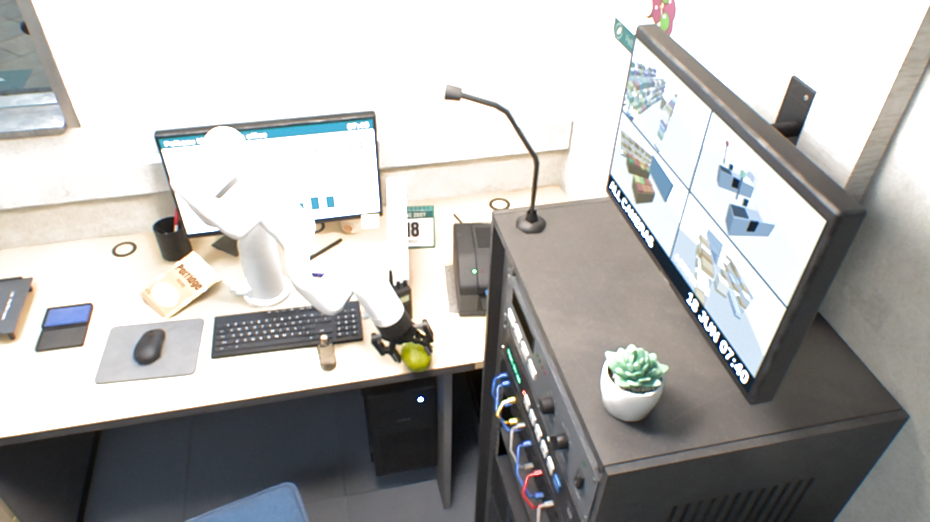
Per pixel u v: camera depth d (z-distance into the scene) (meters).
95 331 1.744
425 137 2.001
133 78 1.757
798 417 0.959
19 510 1.755
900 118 0.916
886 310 0.984
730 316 0.883
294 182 1.833
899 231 0.942
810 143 1.031
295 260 1.401
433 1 1.796
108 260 1.954
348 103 1.930
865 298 1.020
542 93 2.044
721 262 0.886
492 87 1.995
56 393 1.594
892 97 0.886
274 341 1.705
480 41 1.896
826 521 1.145
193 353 1.688
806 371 1.023
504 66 1.960
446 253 1.997
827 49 1.028
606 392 0.931
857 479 1.063
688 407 0.970
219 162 1.364
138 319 1.779
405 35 1.839
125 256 1.968
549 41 1.941
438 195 2.204
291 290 1.870
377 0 1.763
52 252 1.977
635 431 0.938
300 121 1.728
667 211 1.009
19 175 1.812
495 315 1.493
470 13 1.838
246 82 1.828
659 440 0.927
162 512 2.167
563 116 2.092
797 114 1.096
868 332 1.023
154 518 2.152
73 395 1.591
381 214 1.964
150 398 1.587
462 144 2.044
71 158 1.860
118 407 1.567
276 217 1.363
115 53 1.708
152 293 1.809
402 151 2.015
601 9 1.781
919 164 0.897
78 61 1.702
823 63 1.040
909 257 0.932
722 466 0.938
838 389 0.998
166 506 2.183
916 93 0.887
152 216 2.029
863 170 0.961
